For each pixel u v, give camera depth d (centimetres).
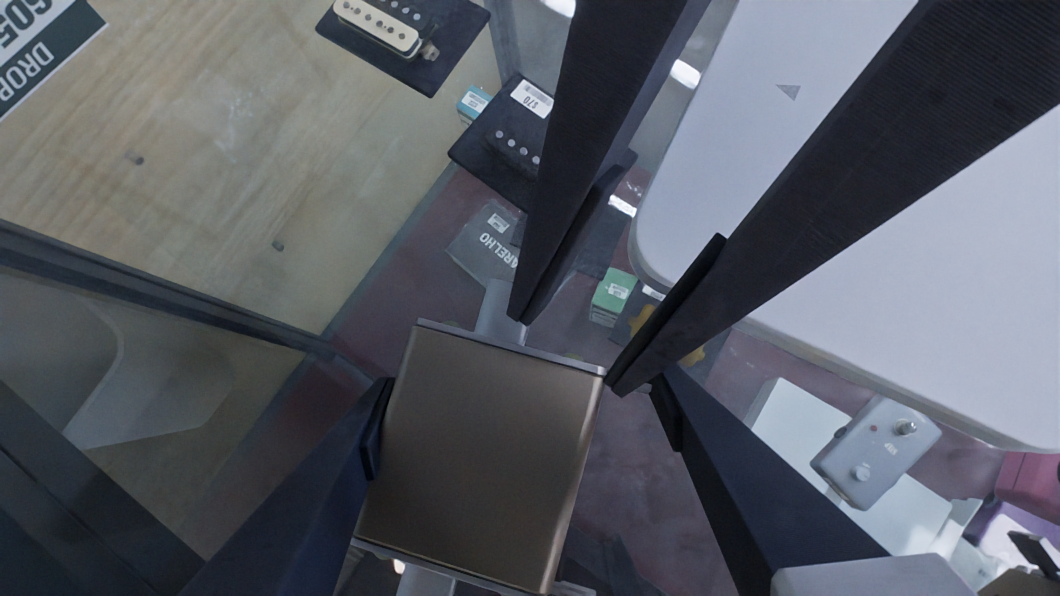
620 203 98.8
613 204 98.9
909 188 6.4
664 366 9.7
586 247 66.5
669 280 14.3
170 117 51.1
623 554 77.7
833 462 58.3
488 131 41.9
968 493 87.5
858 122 6.3
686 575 88.4
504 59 95.7
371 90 73.0
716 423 11.6
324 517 10.3
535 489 12.8
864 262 14.0
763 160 14.6
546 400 13.1
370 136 78.7
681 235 14.4
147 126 49.7
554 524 12.7
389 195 92.3
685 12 6.7
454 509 12.9
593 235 66.6
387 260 100.3
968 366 13.4
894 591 7.0
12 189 43.0
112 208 51.4
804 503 9.1
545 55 122.2
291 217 74.3
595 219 9.6
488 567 12.6
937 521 81.0
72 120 43.9
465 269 96.8
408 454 13.2
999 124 5.7
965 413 13.3
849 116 6.3
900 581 7.2
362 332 98.2
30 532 17.5
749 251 7.8
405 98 80.4
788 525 8.7
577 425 13.0
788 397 85.2
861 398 90.9
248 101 57.5
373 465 12.7
